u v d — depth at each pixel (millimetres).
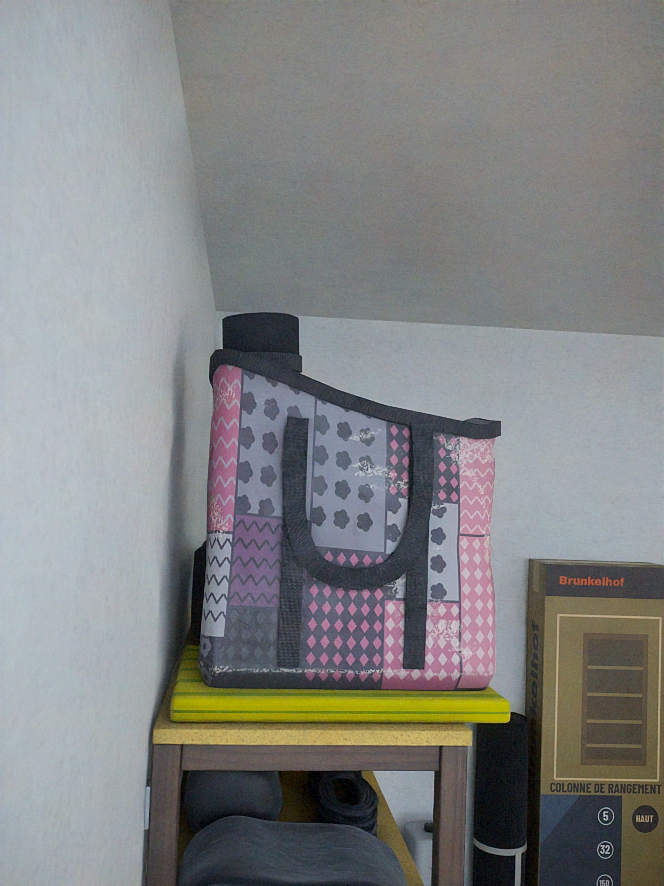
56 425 425
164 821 951
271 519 1049
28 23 343
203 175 1333
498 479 2449
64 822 490
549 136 1140
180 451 1272
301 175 1317
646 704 2266
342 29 892
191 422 1506
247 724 983
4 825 359
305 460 1049
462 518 1071
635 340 2515
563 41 899
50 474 417
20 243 345
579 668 2260
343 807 1276
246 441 1051
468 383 2454
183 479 1363
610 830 2242
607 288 1961
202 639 1041
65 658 473
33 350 373
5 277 326
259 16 873
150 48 727
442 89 1017
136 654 814
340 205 1451
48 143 384
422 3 839
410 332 2444
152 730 1012
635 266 1765
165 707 1043
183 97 1064
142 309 748
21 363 354
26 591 379
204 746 965
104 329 555
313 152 1224
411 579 1052
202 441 1937
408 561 1048
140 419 767
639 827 2247
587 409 2489
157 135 805
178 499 1273
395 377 2432
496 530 2441
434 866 997
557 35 888
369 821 1272
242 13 869
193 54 956
